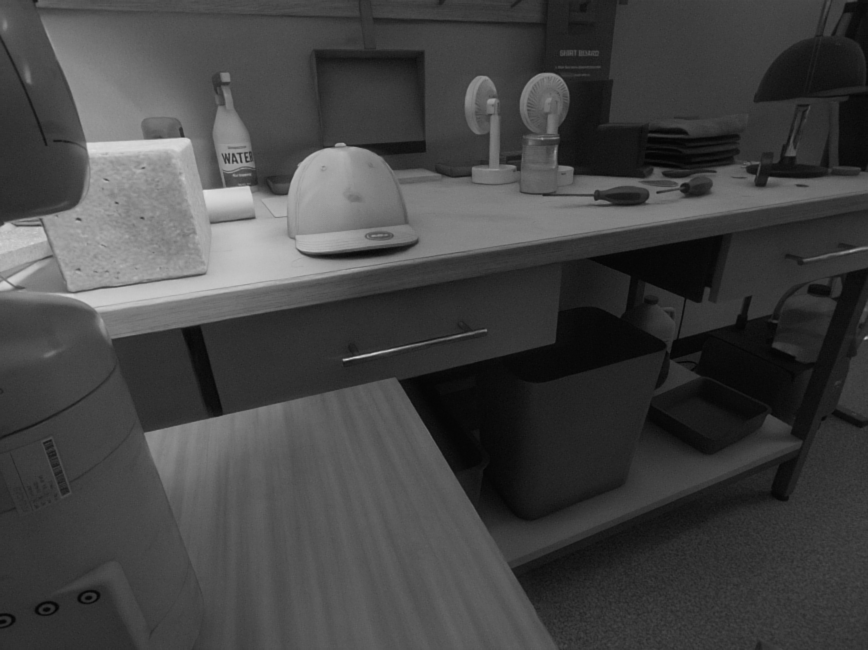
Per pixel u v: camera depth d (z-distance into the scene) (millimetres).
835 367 1172
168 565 247
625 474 1121
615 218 746
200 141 1113
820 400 1210
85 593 203
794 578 1146
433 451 413
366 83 1163
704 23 1519
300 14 1077
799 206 817
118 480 212
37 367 175
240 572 311
